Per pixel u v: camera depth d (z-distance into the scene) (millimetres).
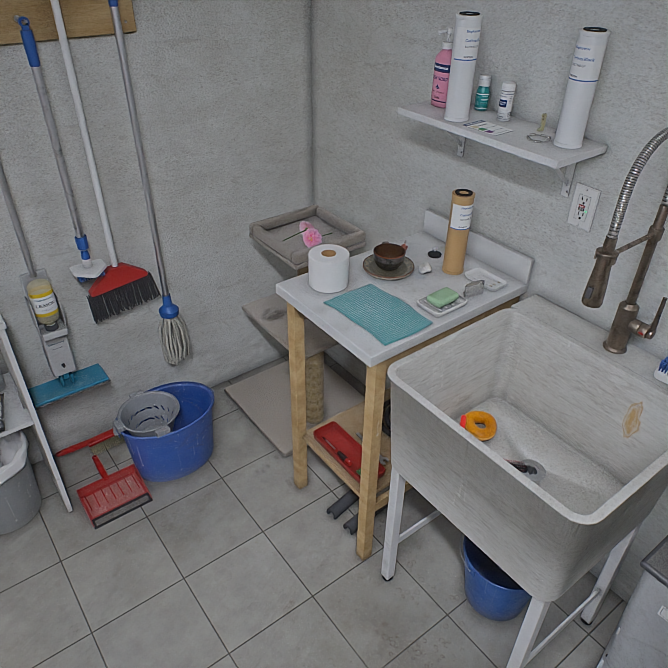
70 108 1844
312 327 2386
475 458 1314
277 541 2102
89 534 2115
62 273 2077
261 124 2271
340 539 2112
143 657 1774
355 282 1790
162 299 2274
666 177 1374
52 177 1908
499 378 1830
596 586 1775
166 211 2204
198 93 2066
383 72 1986
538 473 1630
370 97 2079
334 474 2351
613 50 1371
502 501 1295
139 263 2238
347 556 2057
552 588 1298
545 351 1673
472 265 1883
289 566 2023
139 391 2300
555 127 1555
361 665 1763
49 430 2346
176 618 1872
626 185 1186
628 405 1515
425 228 2062
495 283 1790
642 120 1374
